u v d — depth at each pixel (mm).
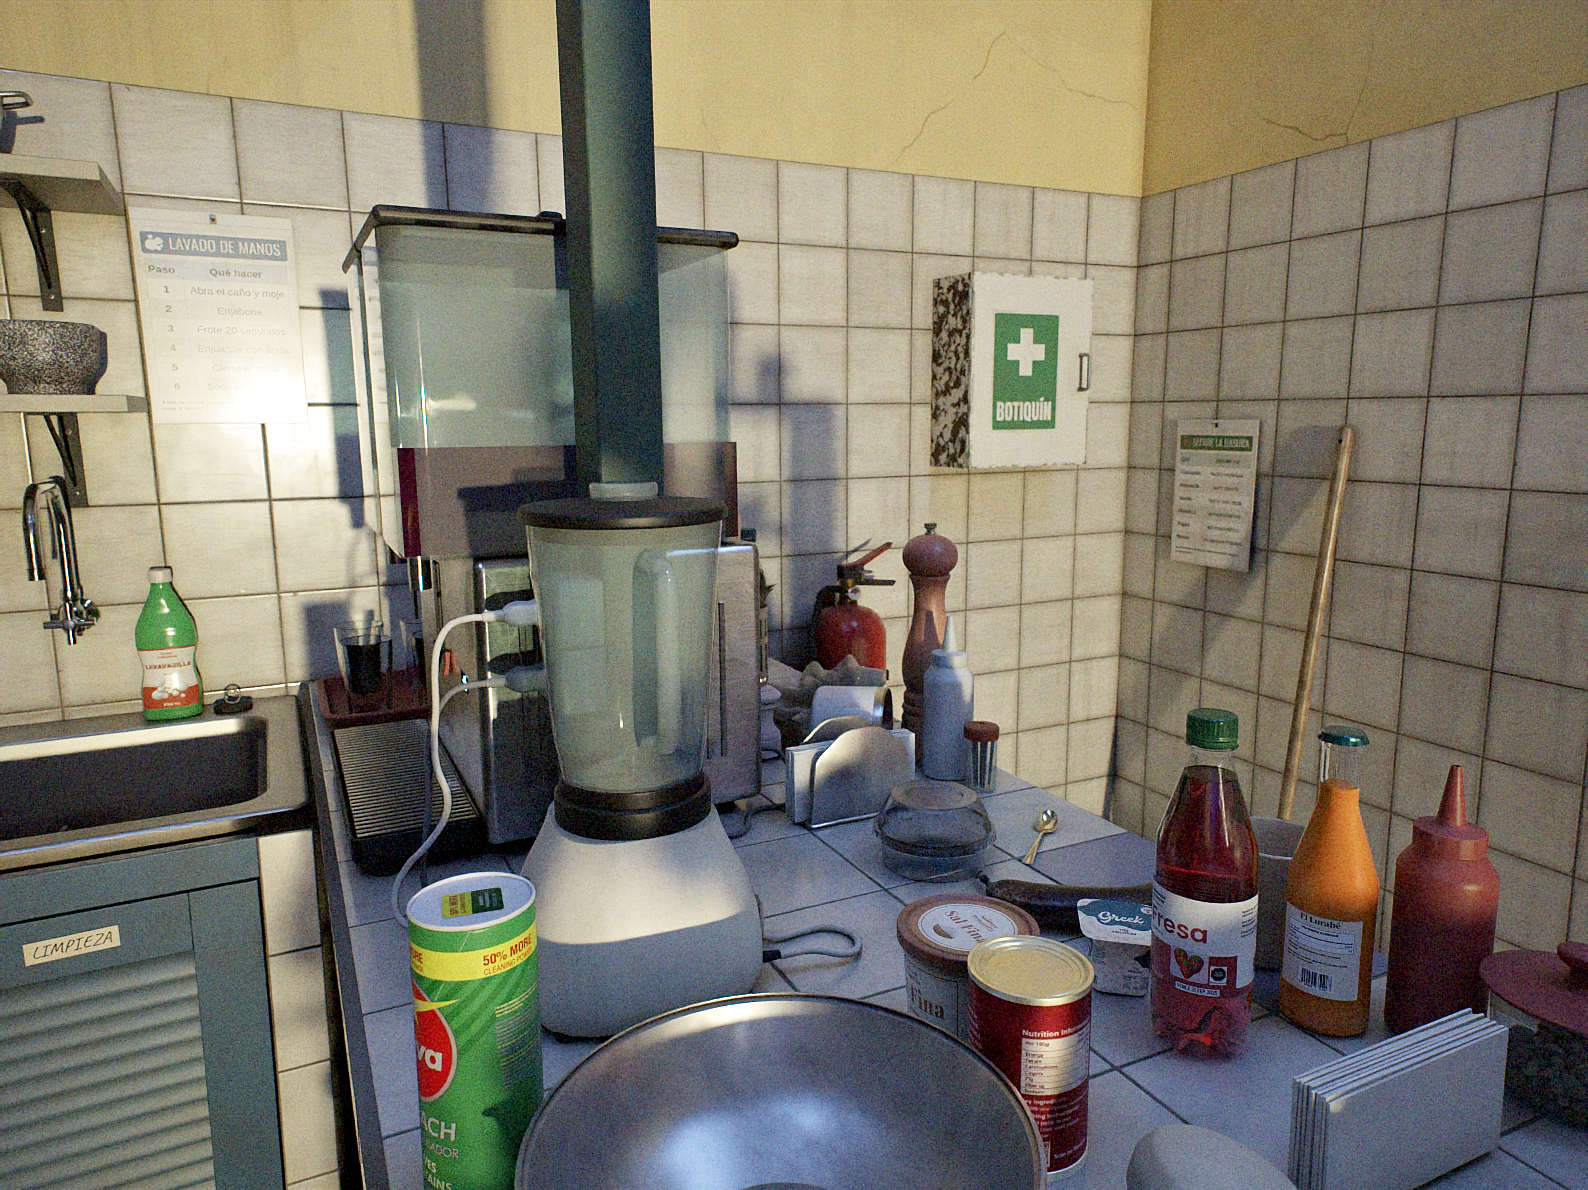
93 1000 1210
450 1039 554
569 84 903
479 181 1766
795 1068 650
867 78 2048
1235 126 2148
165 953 1225
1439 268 1806
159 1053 1246
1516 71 1681
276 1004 1285
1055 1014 596
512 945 559
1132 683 2525
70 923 1180
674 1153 611
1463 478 1796
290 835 1264
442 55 1715
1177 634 2386
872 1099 633
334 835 1119
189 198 1593
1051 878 1004
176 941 1229
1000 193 2219
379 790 1125
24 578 1572
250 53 1602
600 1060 603
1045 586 2425
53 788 1538
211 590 1679
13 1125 1188
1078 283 2166
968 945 695
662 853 762
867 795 1147
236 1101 1283
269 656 1729
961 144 2161
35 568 1344
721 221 1960
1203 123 2217
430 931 546
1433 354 1825
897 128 2092
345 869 1035
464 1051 554
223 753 1629
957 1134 592
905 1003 794
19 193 1377
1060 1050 601
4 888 1148
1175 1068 717
